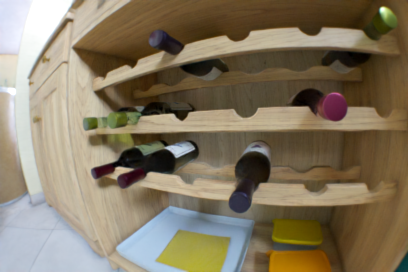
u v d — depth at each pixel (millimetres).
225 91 564
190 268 377
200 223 609
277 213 545
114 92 475
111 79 360
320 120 202
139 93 540
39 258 337
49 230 532
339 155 431
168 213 688
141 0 220
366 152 275
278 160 523
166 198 727
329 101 147
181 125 295
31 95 624
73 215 499
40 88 506
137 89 541
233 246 463
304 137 478
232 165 445
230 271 359
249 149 370
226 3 254
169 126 306
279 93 491
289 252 330
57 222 617
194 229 572
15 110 623
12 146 755
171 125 304
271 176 403
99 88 386
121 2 223
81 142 374
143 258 412
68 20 344
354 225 276
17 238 376
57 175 497
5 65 1862
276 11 267
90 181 394
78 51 339
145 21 296
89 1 270
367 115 167
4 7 710
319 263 263
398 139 155
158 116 313
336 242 353
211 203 652
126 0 217
